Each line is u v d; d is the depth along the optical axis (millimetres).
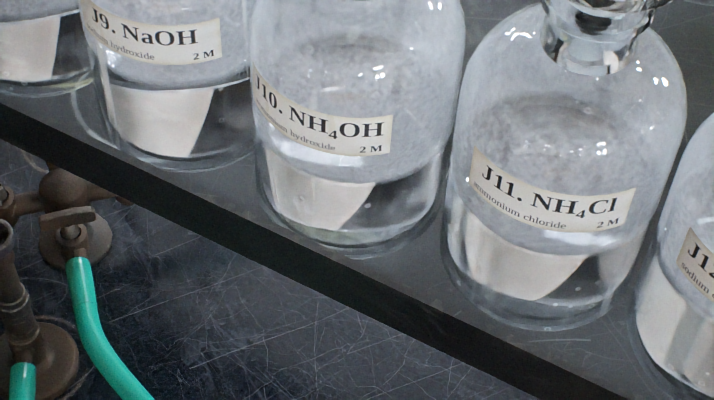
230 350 836
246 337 843
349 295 448
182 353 833
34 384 773
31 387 769
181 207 460
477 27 547
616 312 457
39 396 798
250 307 858
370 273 423
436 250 471
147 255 882
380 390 822
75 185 833
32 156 933
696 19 556
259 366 830
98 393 812
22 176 921
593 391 406
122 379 759
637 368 443
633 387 438
